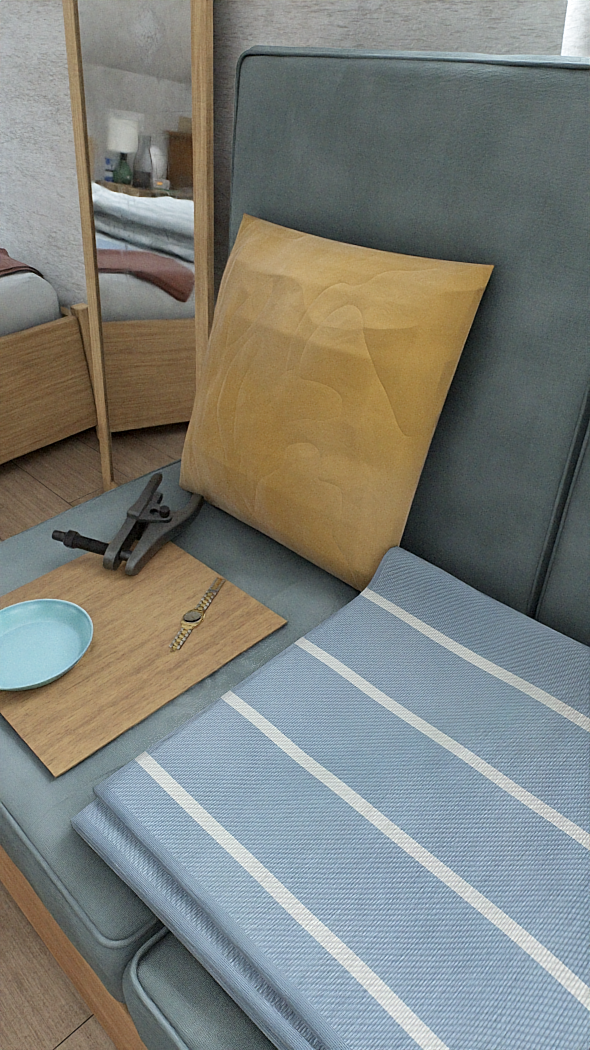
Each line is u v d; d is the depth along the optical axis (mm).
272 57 1041
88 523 1142
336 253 959
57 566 1060
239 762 744
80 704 848
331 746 759
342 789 718
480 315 907
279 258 996
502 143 833
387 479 920
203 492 1132
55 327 1984
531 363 879
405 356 880
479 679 821
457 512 1011
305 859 662
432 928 611
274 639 930
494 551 989
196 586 1005
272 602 984
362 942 602
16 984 1029
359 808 701
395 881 644
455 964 588
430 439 923
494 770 729
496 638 843
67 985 1026
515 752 744
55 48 1685
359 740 763
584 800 698
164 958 638
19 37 1768
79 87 1536
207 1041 584
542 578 971
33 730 821
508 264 865
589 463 867
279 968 587
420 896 633
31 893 854
